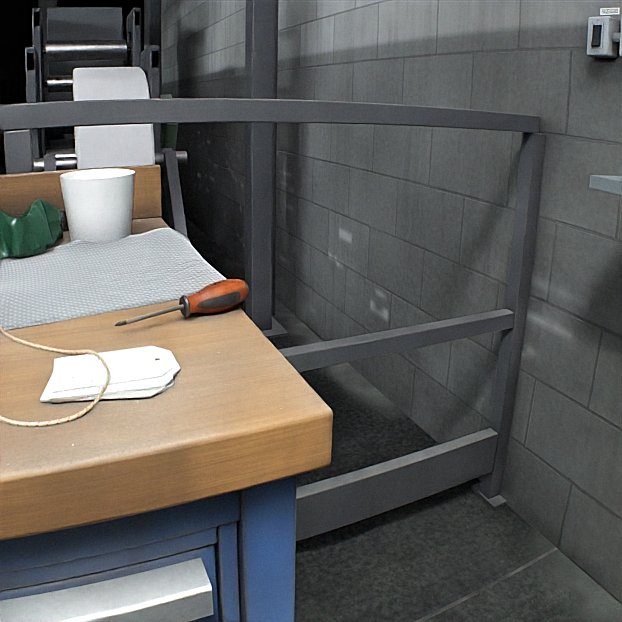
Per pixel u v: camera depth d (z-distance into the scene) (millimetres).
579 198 1338
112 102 948
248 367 426
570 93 1324
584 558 1381
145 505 326
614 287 1260
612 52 1160
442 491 1748
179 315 524
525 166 1438
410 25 1936
